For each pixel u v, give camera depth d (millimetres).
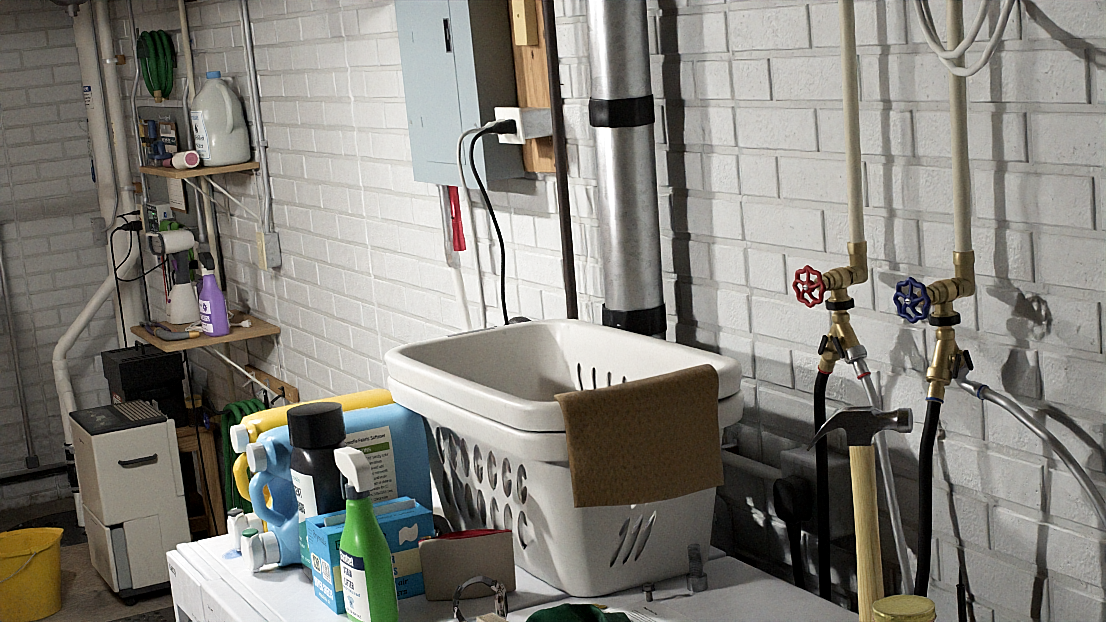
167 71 5886
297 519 2742
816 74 2523
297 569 2760
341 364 4814
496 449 2560
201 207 5849
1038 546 2245
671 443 2409
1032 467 2231
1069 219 2093
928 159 2328
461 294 3768
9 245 7036
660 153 2980
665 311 2971
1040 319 2170
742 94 2712
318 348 4975
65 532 6749
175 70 5961
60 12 7018
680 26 2849
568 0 3198
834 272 2386
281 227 5128
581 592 2482
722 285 2874
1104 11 1983
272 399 5518
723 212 2823
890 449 2509
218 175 5668
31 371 7133
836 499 2583
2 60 6940
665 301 3051
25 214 7050
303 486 2637
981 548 2361
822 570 2534
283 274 5190
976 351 2295
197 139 5203
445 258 3965
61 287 7152
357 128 4378
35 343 7127
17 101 6984
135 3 6343
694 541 2534
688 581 2477
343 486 2481
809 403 2685
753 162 2717
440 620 2461
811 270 2352
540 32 3279
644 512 2476
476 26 3367
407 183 4108
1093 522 2142
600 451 2366
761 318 2771
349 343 4708
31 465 7126
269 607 2593
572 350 2977
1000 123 2177
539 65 3306
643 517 2477
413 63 3642
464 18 3362
